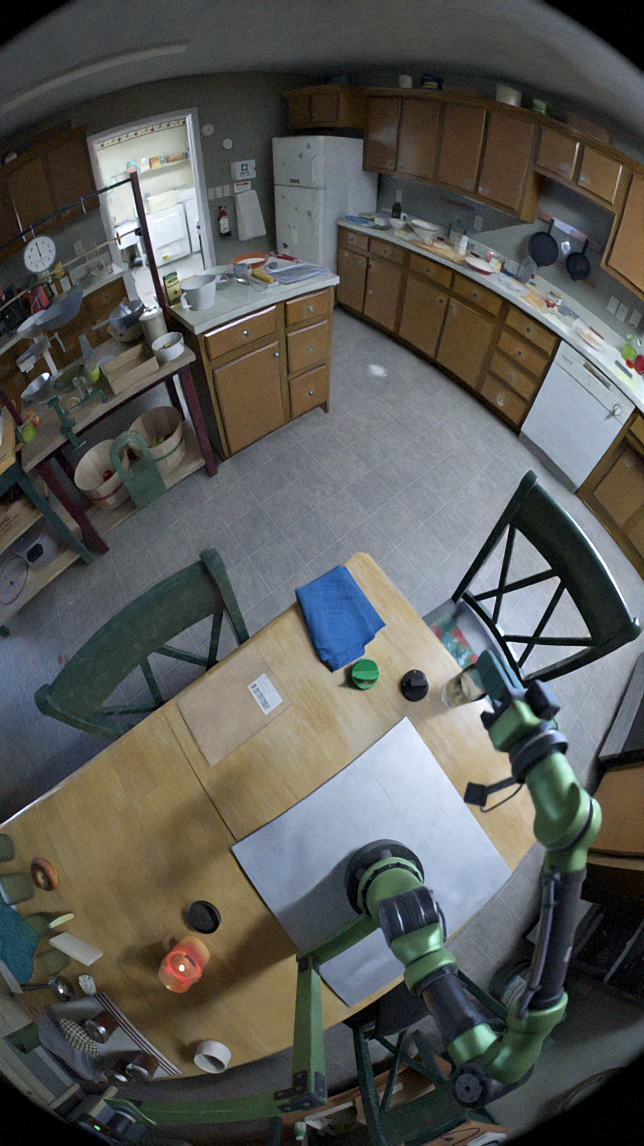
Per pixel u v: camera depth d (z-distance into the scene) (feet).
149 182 11.119
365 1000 1.337
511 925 2.954
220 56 2.559
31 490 3.985
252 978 1.452
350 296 9.035
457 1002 0.597
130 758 2.211
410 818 2.008
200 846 1.948
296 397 6.424
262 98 4.952
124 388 4.003
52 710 1.696
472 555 5.824
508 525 2.785
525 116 2.280
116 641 1.992
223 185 7.063
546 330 4.957
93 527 5.405
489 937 2.926
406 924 1.093
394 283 7.478
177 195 12.361
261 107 5.236
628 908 1.701
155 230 11.925
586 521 6.204
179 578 2.080
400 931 1.074
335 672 2.537
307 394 6.559
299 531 6.064
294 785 2.172
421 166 5.114
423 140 4.472
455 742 2.263
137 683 4.864
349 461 6.799
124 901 1.670
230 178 6.976
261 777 2.196
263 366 5.383
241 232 8.643
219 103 4.591
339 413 7.474
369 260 7.654
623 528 5.624
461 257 5.891
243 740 2.301
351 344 8.926
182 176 11.921
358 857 1.803
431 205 6.493
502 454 7.006
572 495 6.532
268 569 5.740
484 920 3.094
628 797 2.621
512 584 3.028
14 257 4.648
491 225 5.613
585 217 3.455
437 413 7.555
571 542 2.288
